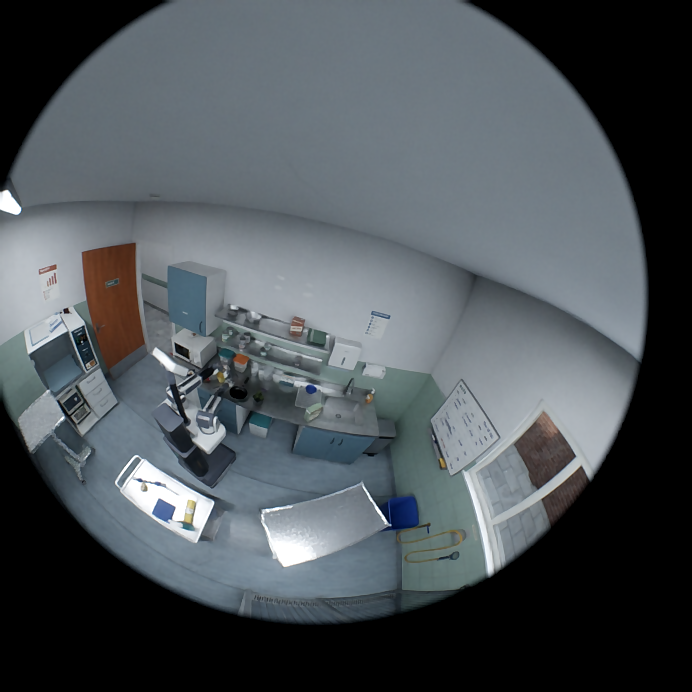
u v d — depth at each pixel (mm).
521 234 193
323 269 1754
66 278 866
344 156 229
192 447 951
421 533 569
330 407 2058
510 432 602
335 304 1839
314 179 387
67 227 727
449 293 1668
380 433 1884
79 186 288
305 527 657
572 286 174
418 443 1568
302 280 1806
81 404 781
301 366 1841
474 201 201
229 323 2047
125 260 1787
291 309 1906
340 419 1902
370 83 75
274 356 1883
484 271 949
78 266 1041
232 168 373
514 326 948
